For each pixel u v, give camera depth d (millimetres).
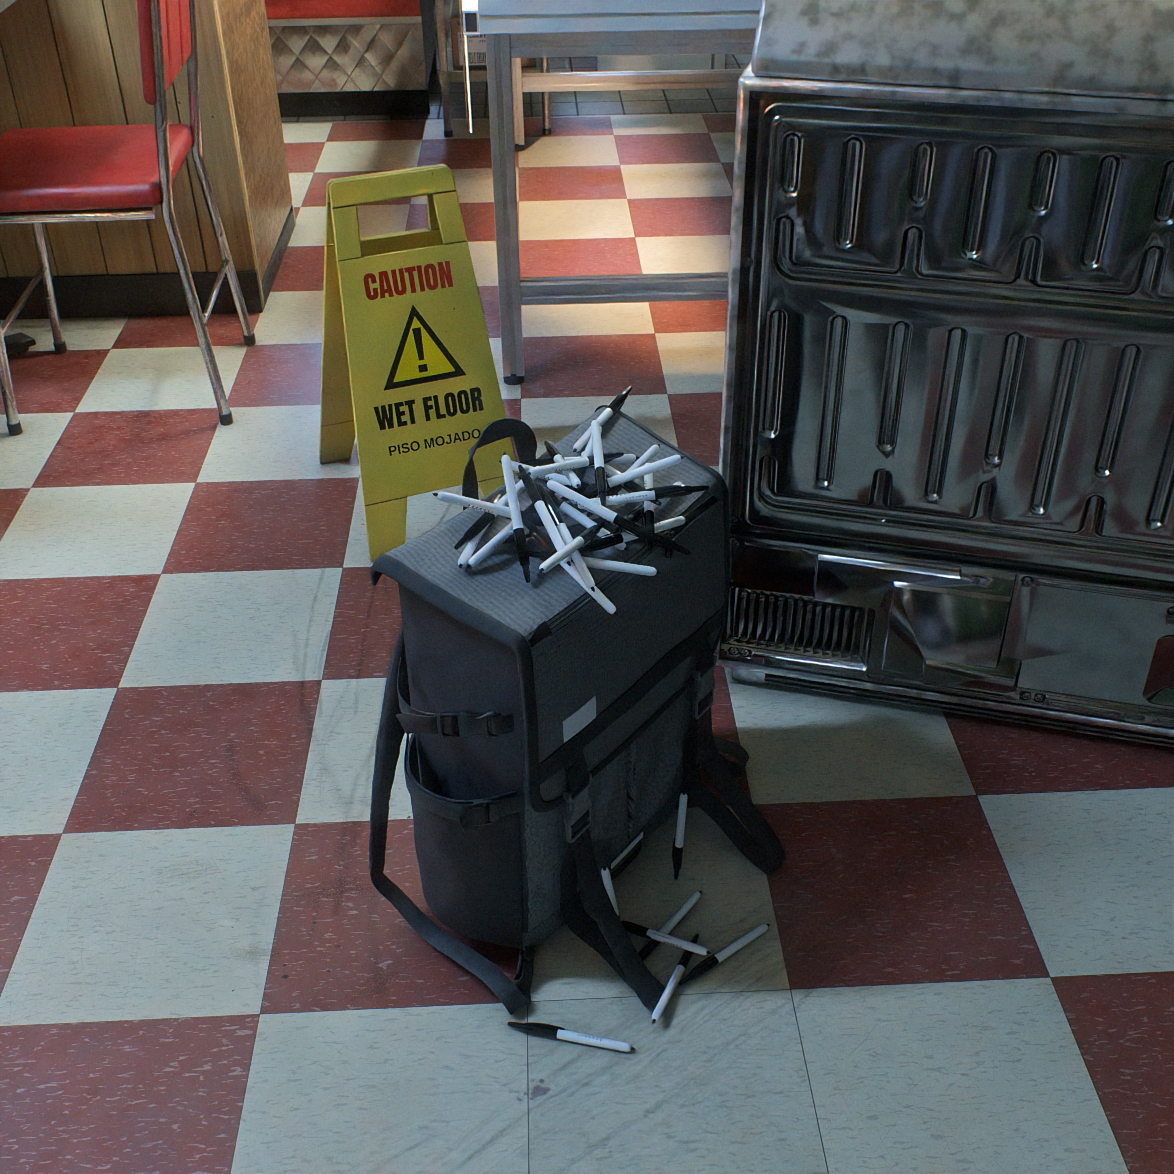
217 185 3011
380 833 1608
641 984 1526
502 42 2463
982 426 1688
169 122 2928
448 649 1403
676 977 1562
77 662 2084
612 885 1551
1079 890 1686
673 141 4255
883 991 1562
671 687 1595
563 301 2754
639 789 1641
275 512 2442
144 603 2212
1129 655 1823
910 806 1810
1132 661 1827
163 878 1715
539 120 4457
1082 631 1821
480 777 1472
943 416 1703
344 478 2540
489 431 1482
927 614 1848
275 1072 1480
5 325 2629
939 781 1850
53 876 1720
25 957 1613
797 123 1542
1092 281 1554
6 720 1972
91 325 3129
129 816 1807
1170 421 1622
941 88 1477
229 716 1975
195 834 1779
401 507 2292
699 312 3160
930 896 1680
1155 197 1486
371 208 3768
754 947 1616
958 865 1722
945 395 1687
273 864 1734
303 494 2494
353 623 2162
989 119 1498
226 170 2993
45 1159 1397
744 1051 1497
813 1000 1552
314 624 2160
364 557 2319
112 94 2889
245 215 3053
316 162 4111
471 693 1410
